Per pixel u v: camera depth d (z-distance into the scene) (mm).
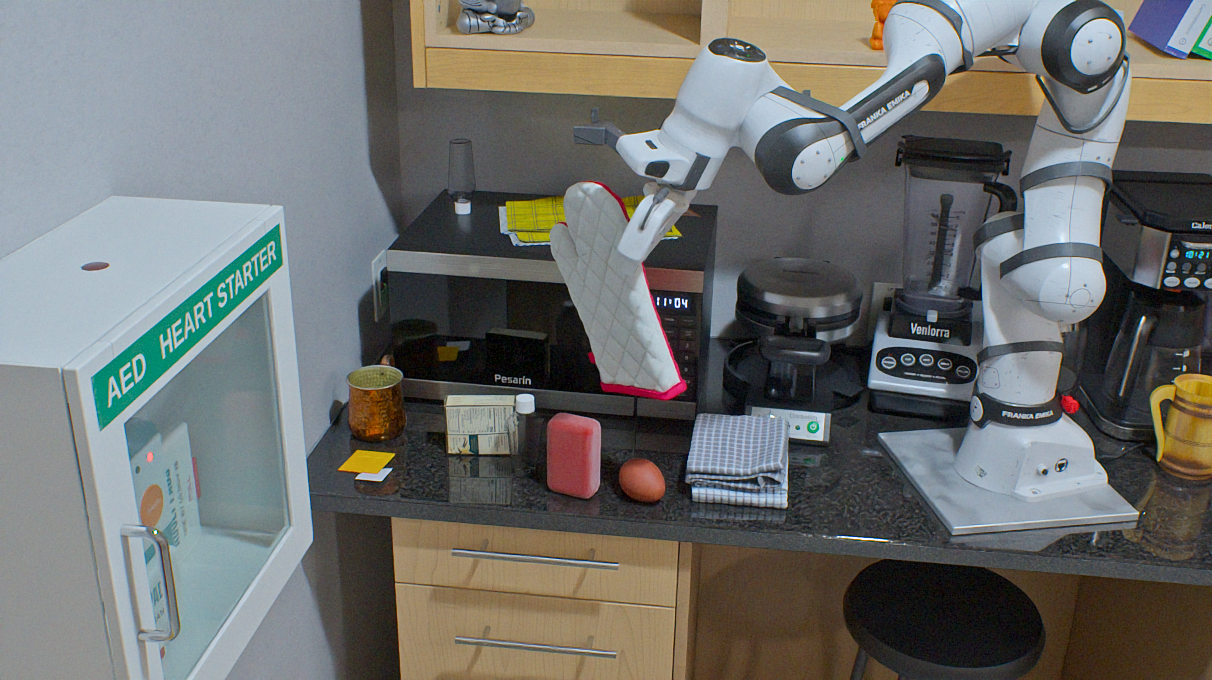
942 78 1474
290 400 1282
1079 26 1465
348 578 2126
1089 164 1595
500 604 1837
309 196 1810
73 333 920
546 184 2251
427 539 1807
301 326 1813
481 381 2004
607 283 1630
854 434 1973
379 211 2162
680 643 1825
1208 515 1762
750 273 2061
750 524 1715
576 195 1606
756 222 2230
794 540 1701
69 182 1167
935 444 1918
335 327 1967
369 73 2053
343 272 1988
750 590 2533
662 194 1478
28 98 1091
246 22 1546
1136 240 1865
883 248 2220
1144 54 1811
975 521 1709
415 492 1777
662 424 1991
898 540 1685
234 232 1147
